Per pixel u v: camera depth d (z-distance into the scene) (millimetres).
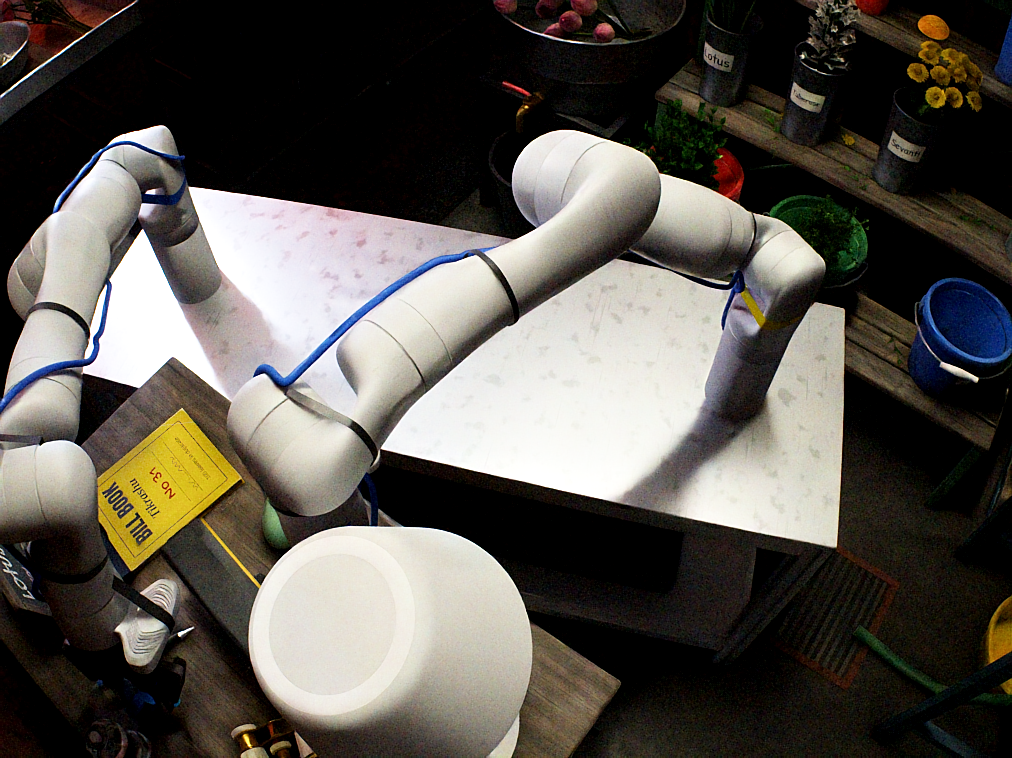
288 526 630
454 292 583
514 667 530
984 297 1600
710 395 1209
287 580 510
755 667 1651
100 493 911
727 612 1568
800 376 1253
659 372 1255
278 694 473
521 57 1848
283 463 524
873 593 1735
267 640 493
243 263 1375
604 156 627
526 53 1820
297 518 608
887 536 1814
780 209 1714
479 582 540
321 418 540
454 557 544
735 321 1065
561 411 1215
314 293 1337
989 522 1622
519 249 598
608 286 1348
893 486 1887
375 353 559
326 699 463
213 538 765
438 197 2404
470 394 1230
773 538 1111
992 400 1669
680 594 1590
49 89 1410
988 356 1612
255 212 1444
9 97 1334
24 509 510
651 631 1560
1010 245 1520
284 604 502
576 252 621
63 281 676
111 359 1262
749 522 1117
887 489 1883
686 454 1176
